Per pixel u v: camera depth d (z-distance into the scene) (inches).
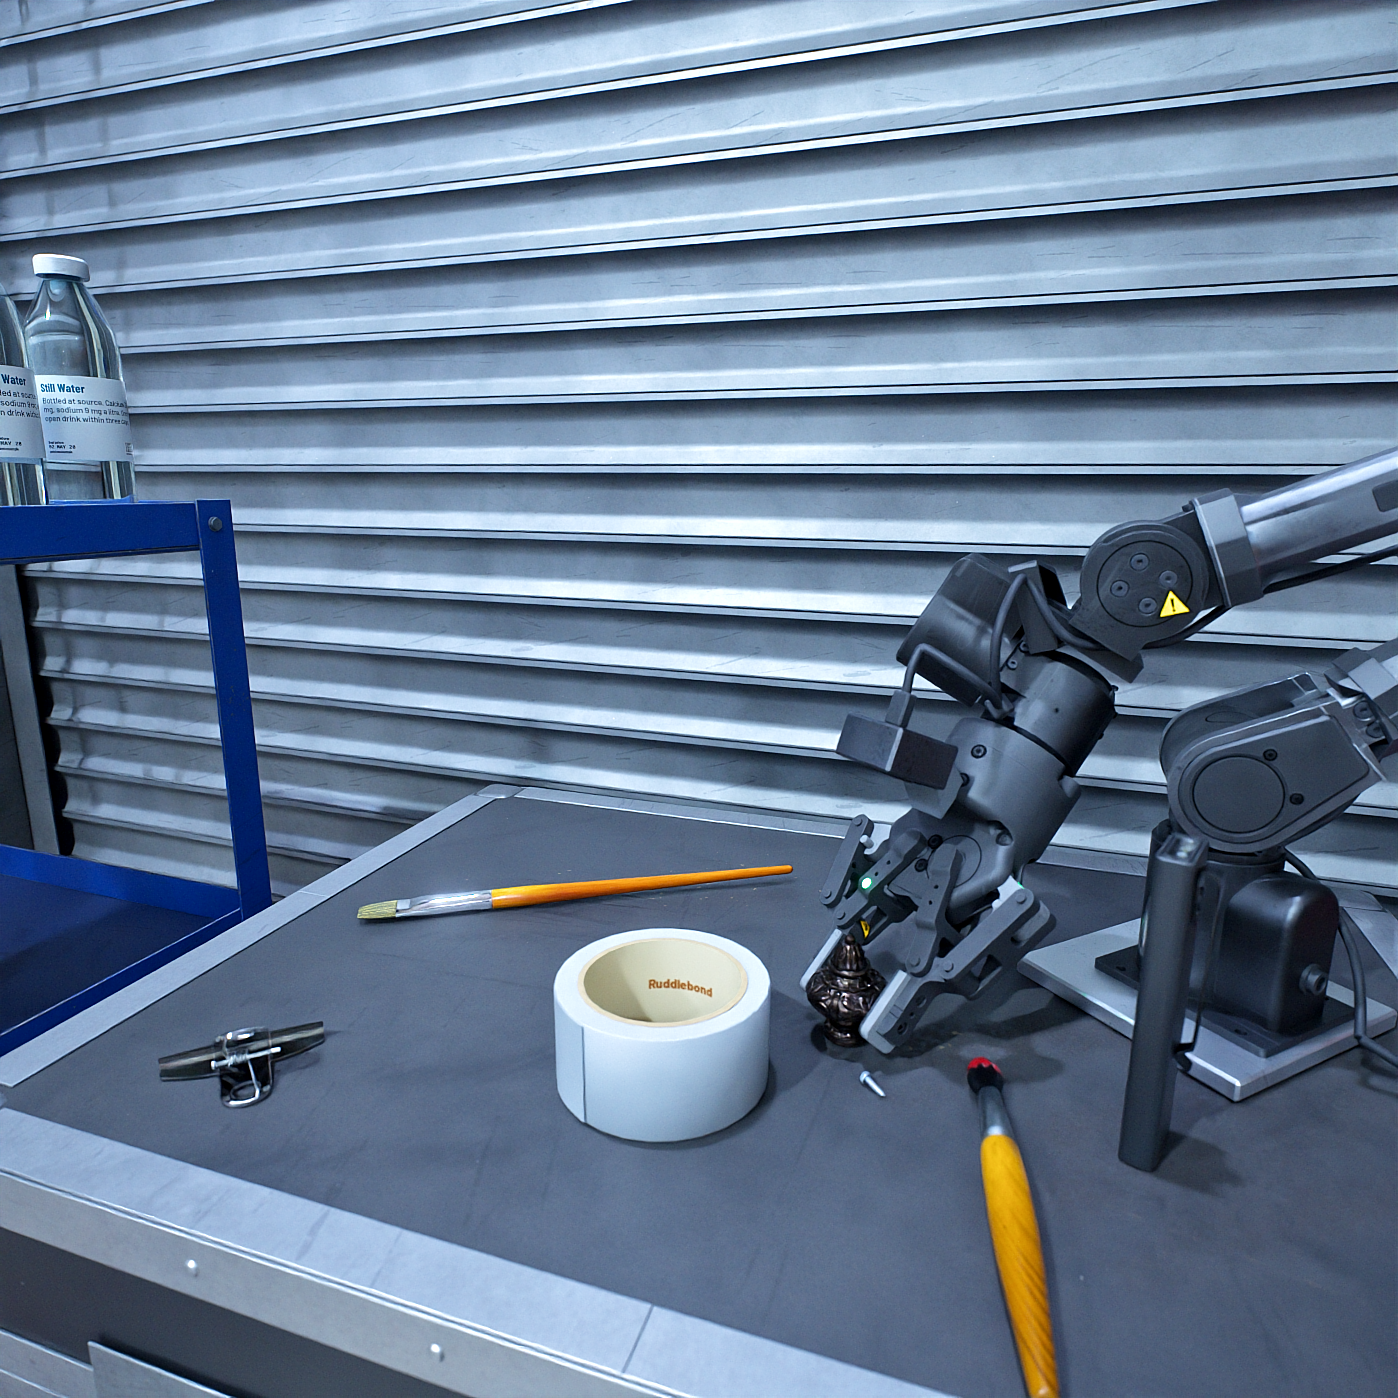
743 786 43.41
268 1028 17.58
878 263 36.72
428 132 41.85
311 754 51.31
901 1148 15.98
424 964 21.95
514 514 44.50
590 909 24.84
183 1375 14.88
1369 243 31.38
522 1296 12.95
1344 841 35.41
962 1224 14.34
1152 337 34.09
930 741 17.70
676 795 44.29
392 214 43.36
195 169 46.52
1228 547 17.64
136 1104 16.97
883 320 36.87
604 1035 15.83
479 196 41.55
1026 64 33.65
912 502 38.18
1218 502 17.85
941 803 18.64
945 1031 19.40
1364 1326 12.65
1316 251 31.92
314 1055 18.45
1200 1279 13.38
